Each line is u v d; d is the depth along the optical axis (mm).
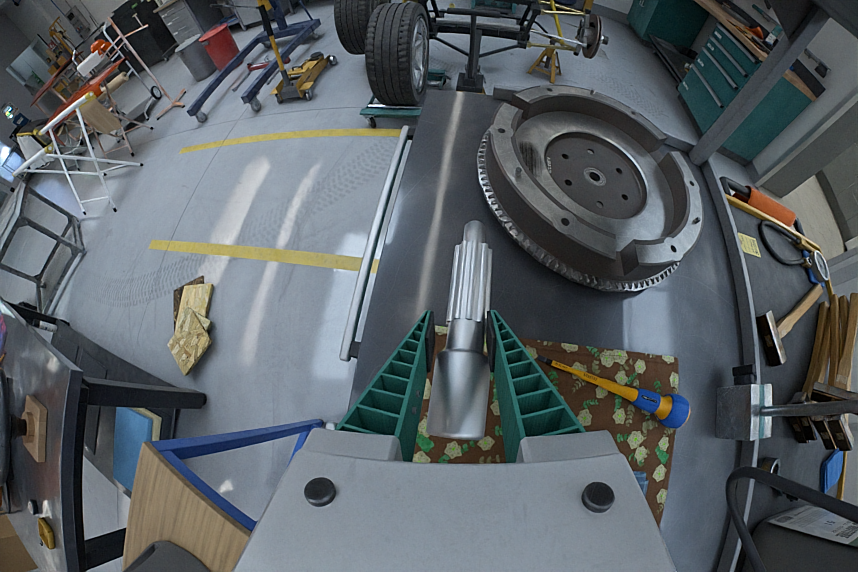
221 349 1208
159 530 273
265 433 680
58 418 374
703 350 260
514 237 288
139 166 1737
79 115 966
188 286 1287
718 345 260
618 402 252
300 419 1109
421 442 252
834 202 1307
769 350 276
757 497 218
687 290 283
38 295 1313
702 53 1205
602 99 297
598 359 266
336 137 1562
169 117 1933
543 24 2068
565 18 2161
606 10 2180
